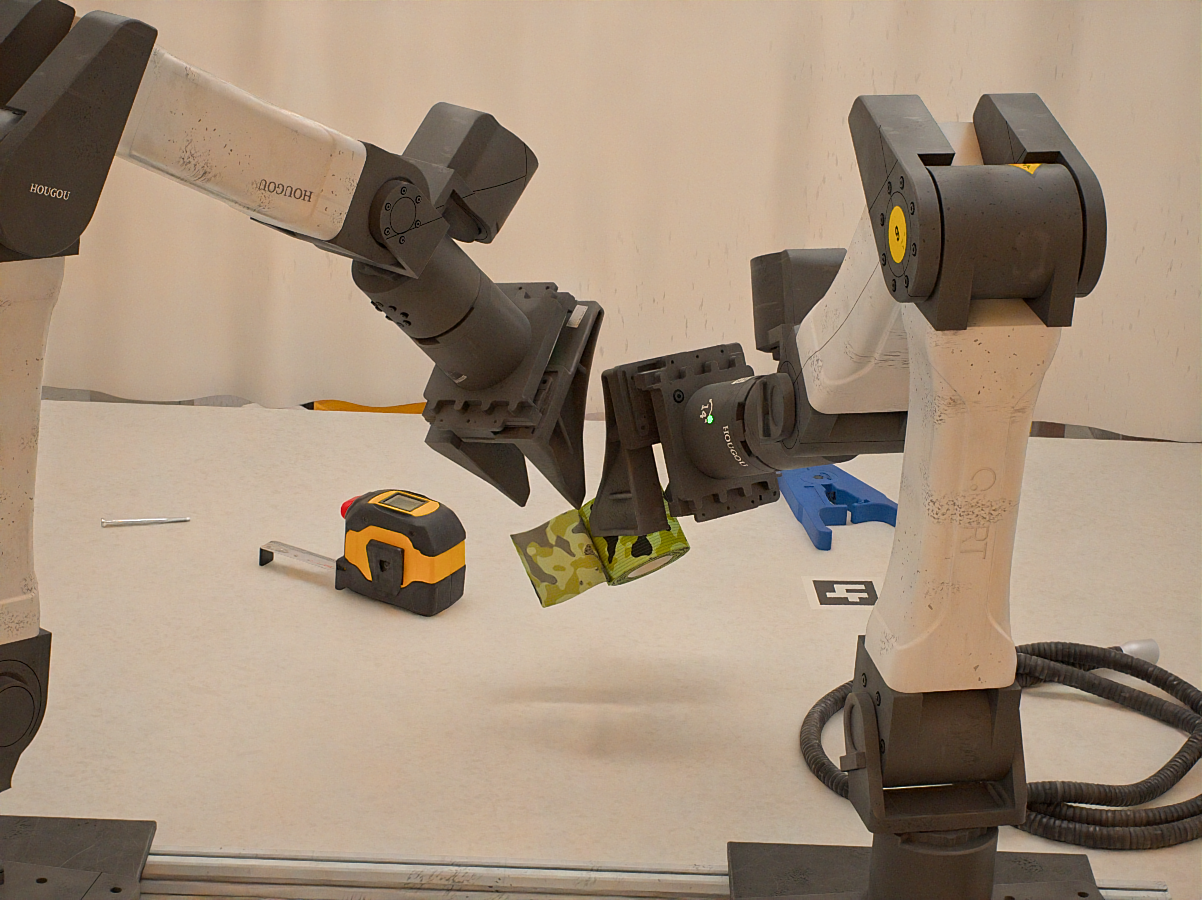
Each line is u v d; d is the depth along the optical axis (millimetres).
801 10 2117
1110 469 2154
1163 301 2183
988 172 1284
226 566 1916
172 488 2045
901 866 1394
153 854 1507
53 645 1789
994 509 1334
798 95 2143
